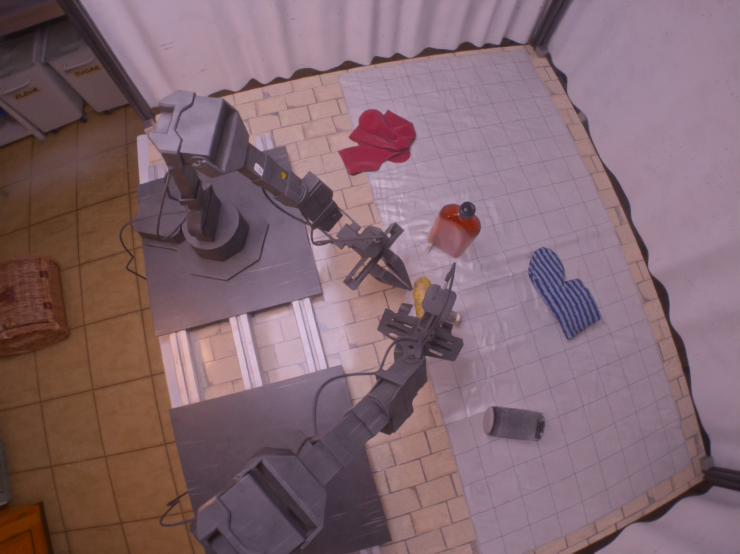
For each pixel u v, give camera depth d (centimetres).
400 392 55.3
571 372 91.5
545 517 82.6
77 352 167.7
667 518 81.3
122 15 73.3
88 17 66.8
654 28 76.2
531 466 85.5
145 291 177.2
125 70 84.3
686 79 71.7
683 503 82.4
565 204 102.7
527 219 100.8
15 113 168.4
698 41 65.8
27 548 123.2
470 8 100.6
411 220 98.2
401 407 56.1
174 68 90.5
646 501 84.2
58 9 123.8
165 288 86.3
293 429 80.6
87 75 163.1
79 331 170.2
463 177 102.7
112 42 78.3
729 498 77.5
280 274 88.7
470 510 82.4
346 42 103.8
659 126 84.1
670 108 78.8
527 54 115.7
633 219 102.6
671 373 92.8
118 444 159.0
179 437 78.5
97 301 174.4
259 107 104.7
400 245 96.9
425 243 96.8
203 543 68.6
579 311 90.9
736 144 66.1
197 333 88.8
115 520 150.1
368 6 90.6
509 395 89.4
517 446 86.5
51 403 160.6
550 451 86.5
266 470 41.4
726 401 80.4
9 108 163.8
